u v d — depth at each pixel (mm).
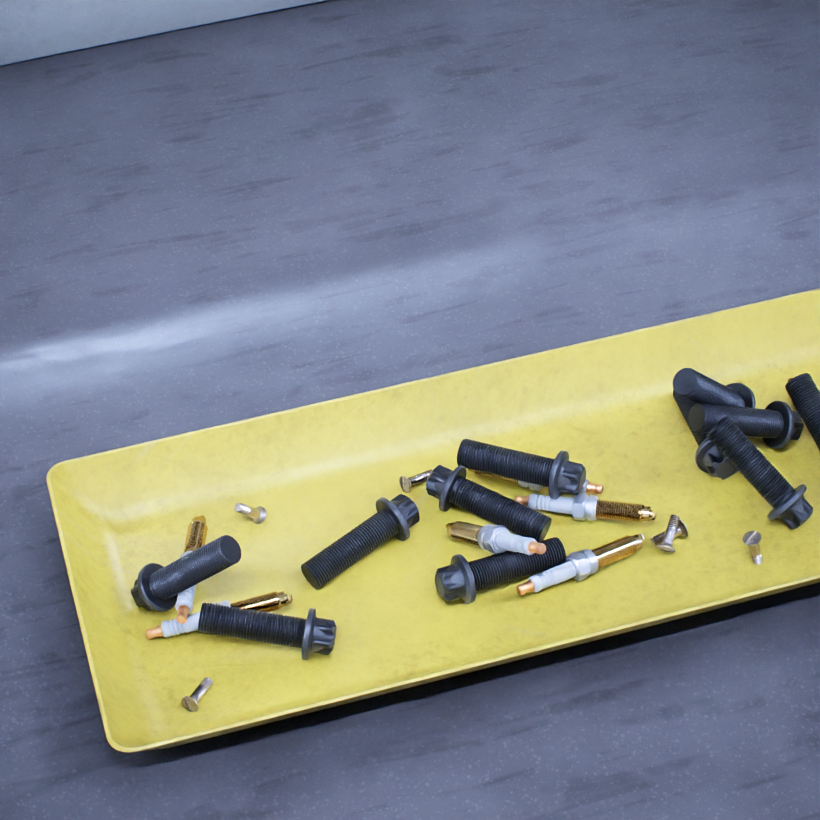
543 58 1447
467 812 1028
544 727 1062
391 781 1042
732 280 1287
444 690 1080
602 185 1352
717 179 1353
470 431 1196
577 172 1362
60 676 1093
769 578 1120
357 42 1466
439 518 1157
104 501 1160
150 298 1291
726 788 1033
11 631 1115
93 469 1155
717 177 1354
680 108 1405
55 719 1074
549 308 1274
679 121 1395
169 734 1060
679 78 1428
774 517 1131
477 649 1094
